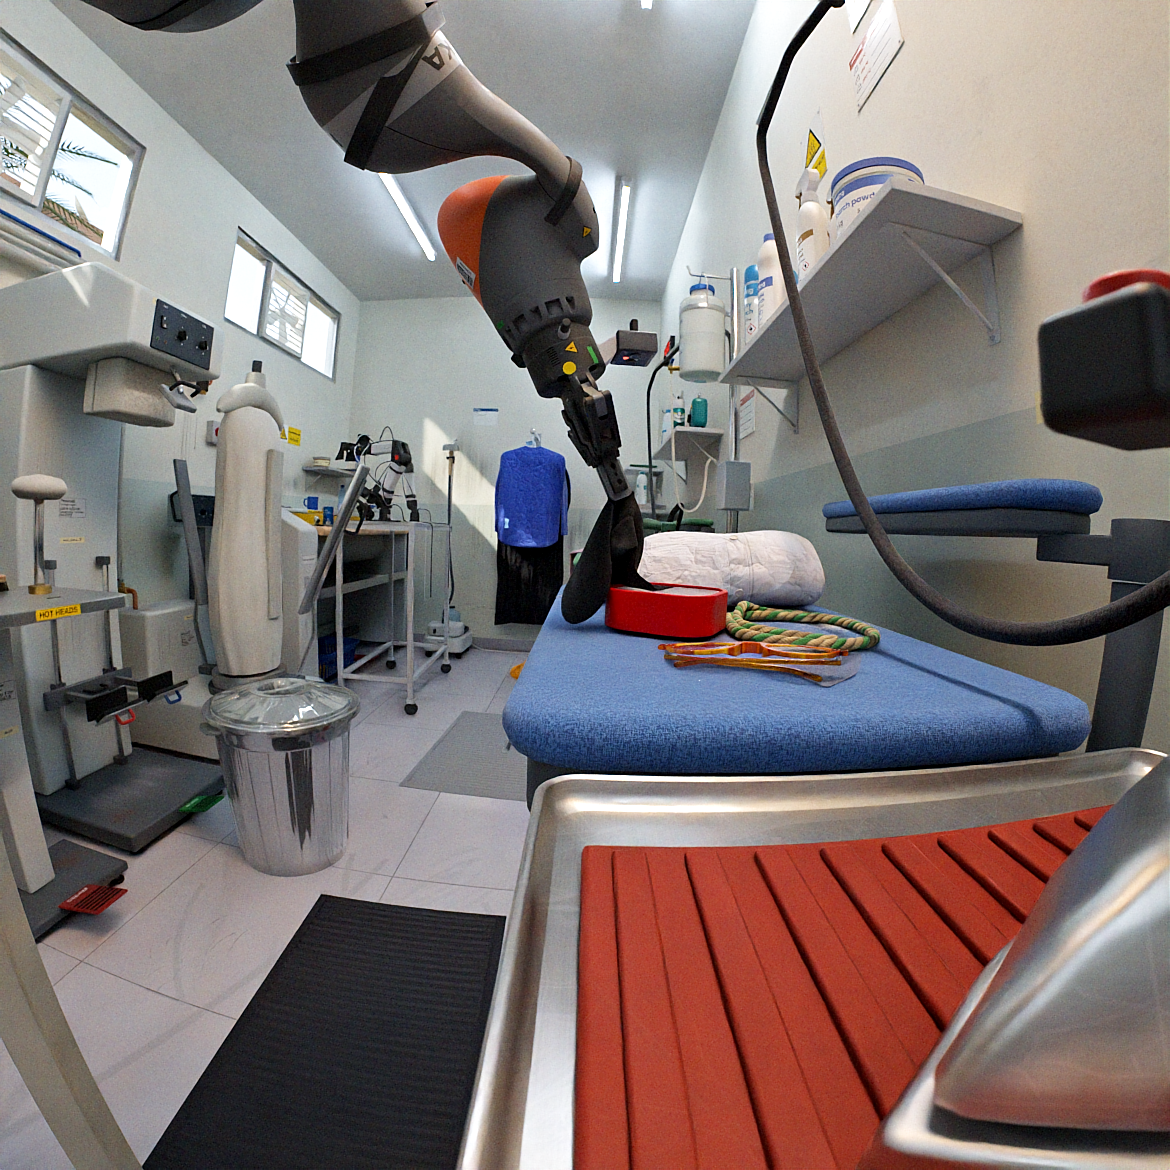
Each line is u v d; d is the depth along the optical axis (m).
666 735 0.272
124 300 1.153
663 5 1.406
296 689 1.465
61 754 1.358
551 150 0.424
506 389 4.310
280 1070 0.706
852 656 0.424
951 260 0.616
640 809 0.222
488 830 1.704
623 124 2.119
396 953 1.079
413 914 1.229
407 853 1.522
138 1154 0.467
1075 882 0.063
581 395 0.489
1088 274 0.405
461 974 1.036
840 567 1.072
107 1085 0.563
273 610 2.118
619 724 0.275
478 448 4.351
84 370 1.325
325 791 1.363
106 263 1.669
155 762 1.678
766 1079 0.079
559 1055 0.098
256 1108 0.614
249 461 1.976
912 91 0.654
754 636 0.468
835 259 0.682
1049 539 0.382
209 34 1.362
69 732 1.403
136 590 2.100
